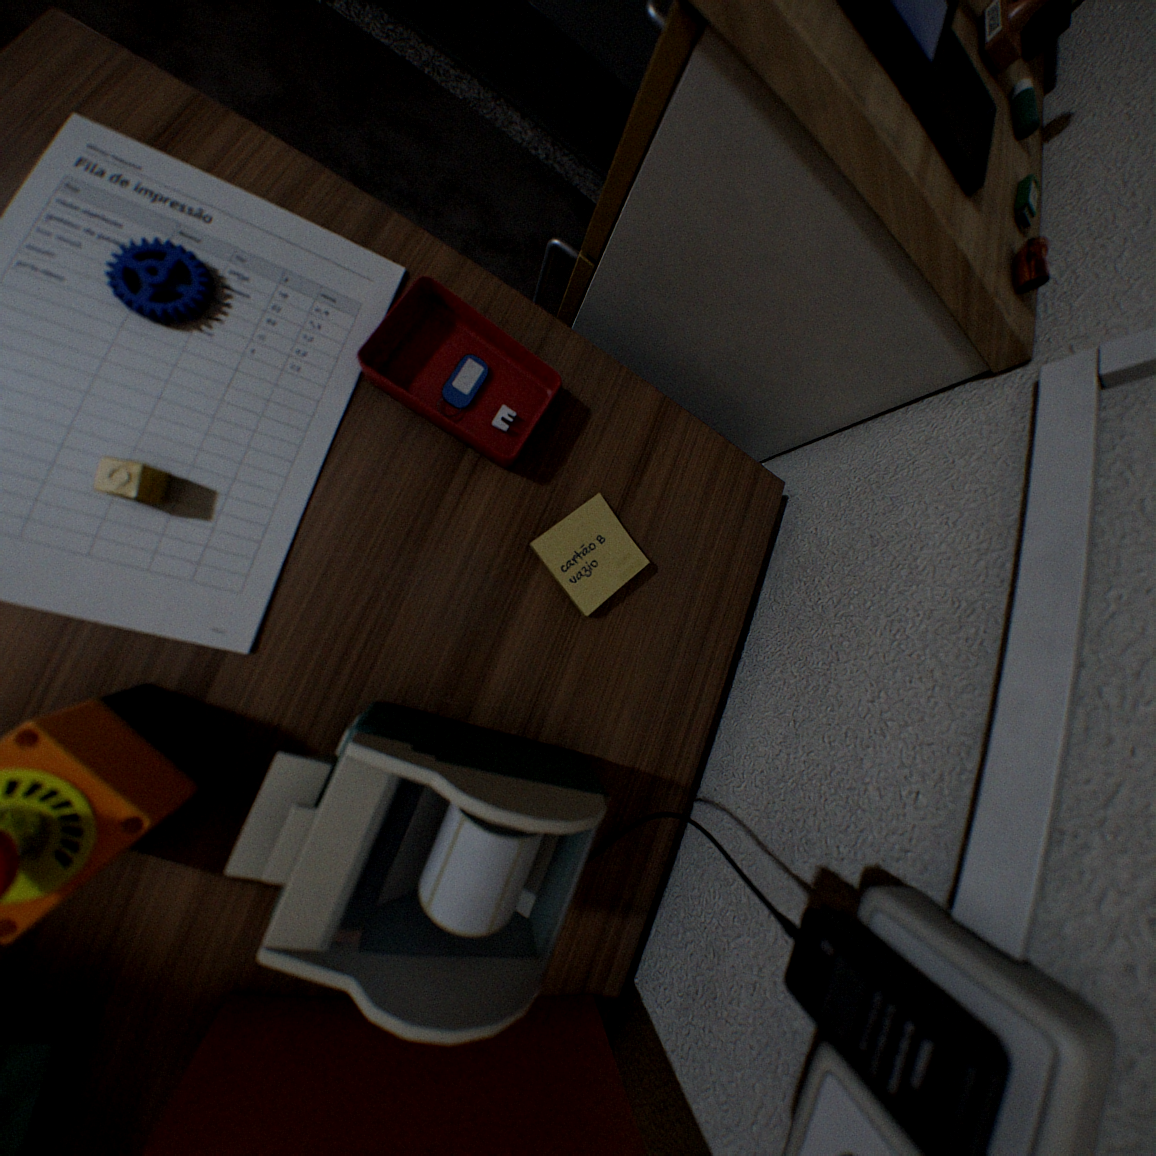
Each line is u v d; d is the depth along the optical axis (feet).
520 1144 0.588
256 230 0.672
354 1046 0.641
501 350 0.851
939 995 0.430
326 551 0.727
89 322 0.575
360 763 0.556
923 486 0.896
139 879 0.596
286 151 0.693
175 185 0.617
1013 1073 0.365
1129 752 0.465
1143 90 0.711
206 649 0.647
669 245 0.858
